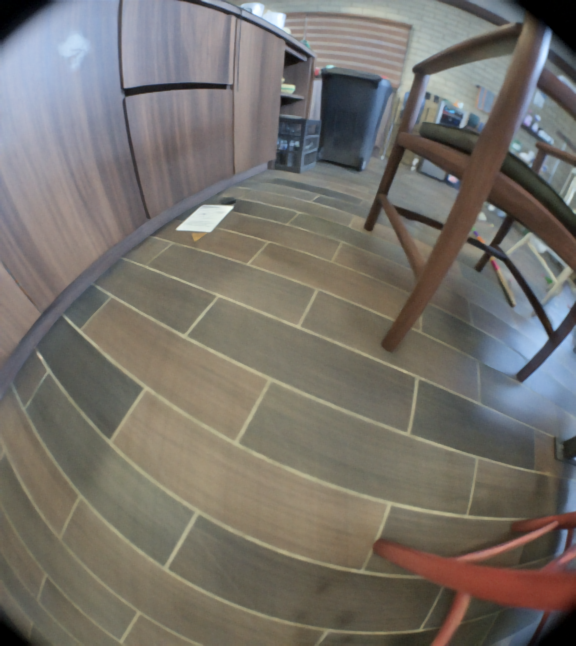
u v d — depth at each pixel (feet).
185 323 1.539
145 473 0.941
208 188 2.745
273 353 1.454
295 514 0.907
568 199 1.184
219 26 0.817
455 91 3.696
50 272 1.128
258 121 2.546
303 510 0.921
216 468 1.019
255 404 1.252
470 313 1.875
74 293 1.566
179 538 0.759
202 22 0.663
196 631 0.389
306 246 2.193
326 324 1.622
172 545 0.727
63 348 1.299
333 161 4.679
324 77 2.821
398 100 4.916
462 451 1.087
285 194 3.032
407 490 0.970
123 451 0.984
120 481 0.878
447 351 1.562
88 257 1.444
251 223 2.409
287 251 2.112
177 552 0.707
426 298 1.141
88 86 0.530
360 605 0.550
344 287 1.872
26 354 1.164
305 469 1.053
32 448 0.800
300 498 0.959
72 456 0.878
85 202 1.174
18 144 0.383
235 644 0.361
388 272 2.073
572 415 1.112
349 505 0.938
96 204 1.282
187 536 0.775
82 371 1.222
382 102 2.954
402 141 1.436
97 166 1.091
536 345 1.725
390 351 1.504
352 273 1.997
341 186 3.562
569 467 0.755
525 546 0.482
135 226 1.799
